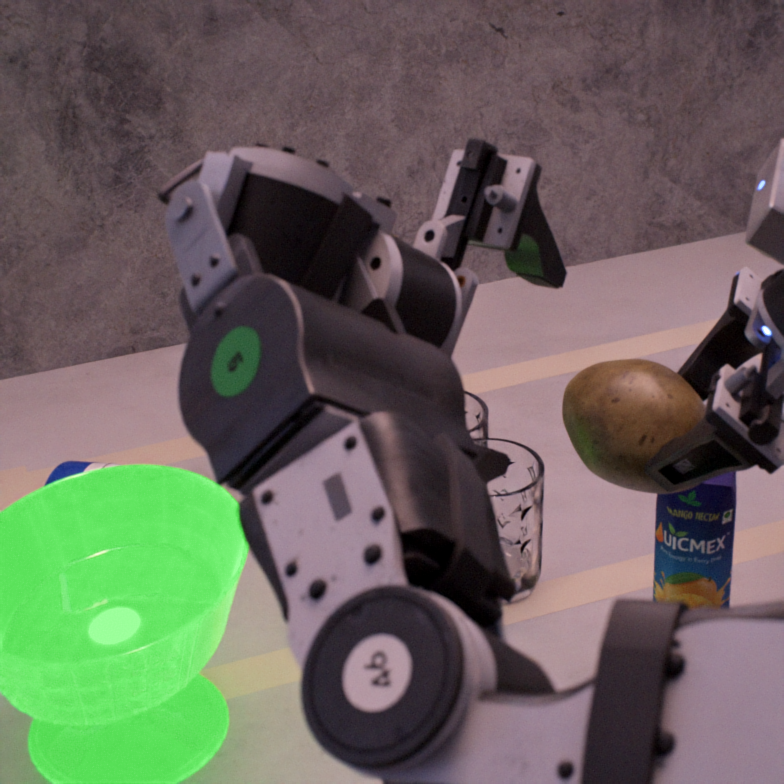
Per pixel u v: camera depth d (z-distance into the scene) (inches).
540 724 17.96
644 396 33.75
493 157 28.69
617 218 65.90
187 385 22.77
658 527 41.19
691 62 63.79
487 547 21.08
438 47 59.43
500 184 28.84
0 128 54.76
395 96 59.69
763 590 46.09
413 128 60.57
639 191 65.69
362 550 19.87
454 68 60.06
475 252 64.10
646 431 33.54
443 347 27.47
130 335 60.13
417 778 18.48
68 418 56.26
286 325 21.58
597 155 64.15
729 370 31.74
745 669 17.00
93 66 54.97
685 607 17.91
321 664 19.34
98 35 54.55
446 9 58.85
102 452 54.13
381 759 18.36
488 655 19.13
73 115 55.49
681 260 66.27
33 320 58.41
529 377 57.79
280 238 24.11
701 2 62.71
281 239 24.11
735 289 35.02
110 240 58.10
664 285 64.21
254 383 21.73
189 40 55.81
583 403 34.38
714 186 66.97
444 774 18.32
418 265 26.73
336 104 58.96
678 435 33.42
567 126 63.02
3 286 57.39
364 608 19.35
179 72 56.20
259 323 22.01
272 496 20.96
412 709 18.43
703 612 17.56
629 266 65.91
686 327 60.87
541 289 64.25
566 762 17.57
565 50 61.45
